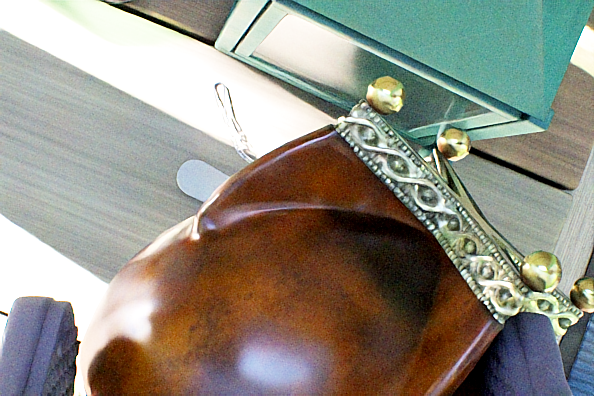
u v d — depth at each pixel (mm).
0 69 545
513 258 253
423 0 378
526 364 223
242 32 479
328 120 565
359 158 244
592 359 1477
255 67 558
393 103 239
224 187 244
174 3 555
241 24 462
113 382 237
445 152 282
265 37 471
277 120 562
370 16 388
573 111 582
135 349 236
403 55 400
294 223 242
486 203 576
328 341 227
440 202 245
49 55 548
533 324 233
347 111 567
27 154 547
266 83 561
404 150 243
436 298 239
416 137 550
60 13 548
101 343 245
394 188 245
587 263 1482
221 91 559
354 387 226
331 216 245
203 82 557
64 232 550
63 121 549
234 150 560
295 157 242
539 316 237
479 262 234
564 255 1478
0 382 211
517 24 375
